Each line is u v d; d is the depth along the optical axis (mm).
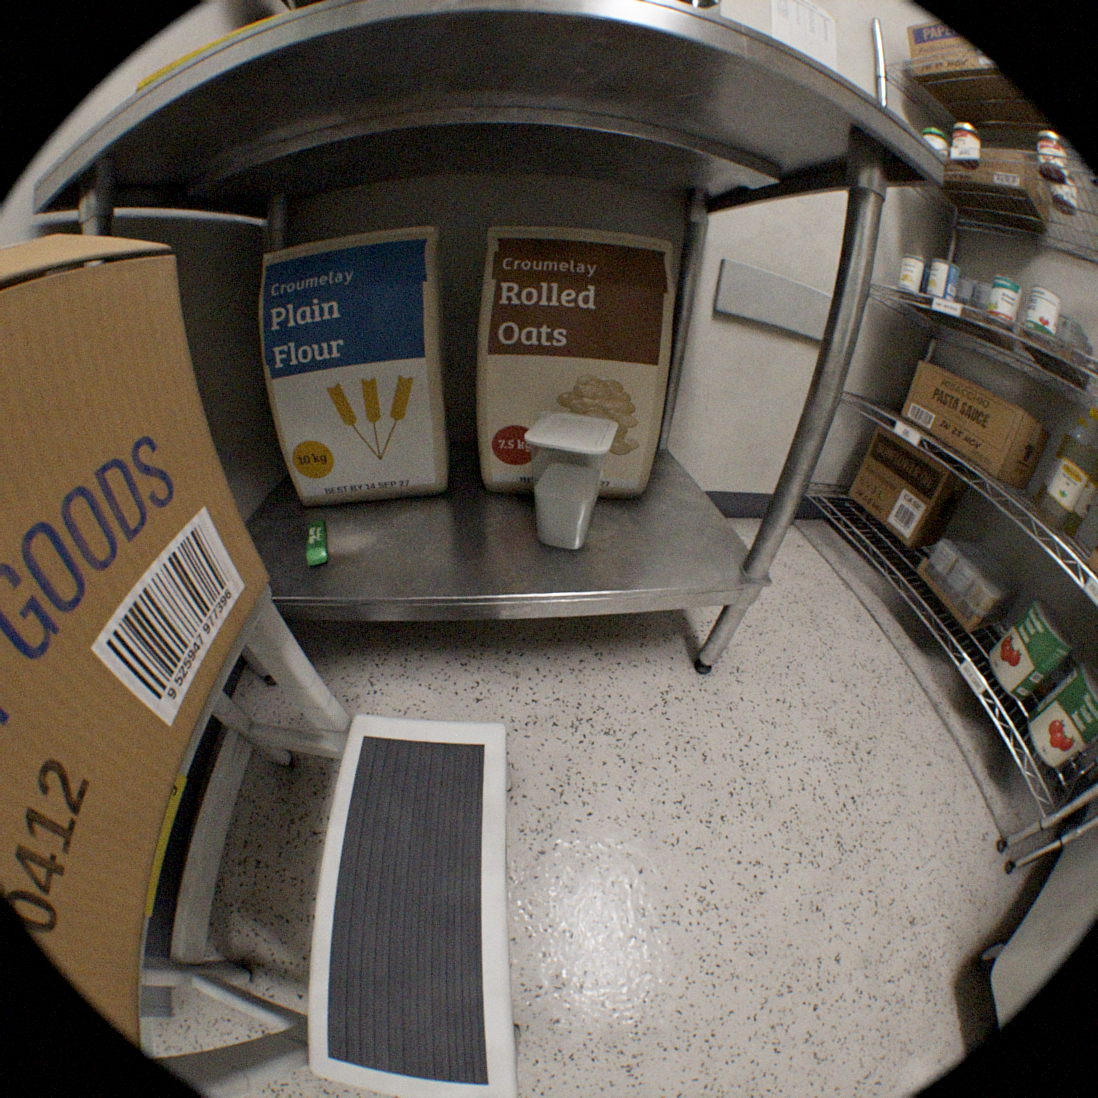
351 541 540
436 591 471
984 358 578
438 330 494
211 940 190
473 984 165
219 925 217
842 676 671
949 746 484
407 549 534
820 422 368
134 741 82
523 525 600
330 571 483
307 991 191
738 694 649
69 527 63
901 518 826
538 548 555
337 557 508
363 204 513
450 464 763
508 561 528
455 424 878
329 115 198
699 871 396
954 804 377
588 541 577
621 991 258
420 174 480
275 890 300
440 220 572
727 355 828
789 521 459
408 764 327
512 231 448
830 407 354
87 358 58
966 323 492
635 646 740
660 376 537
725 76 145
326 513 598
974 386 487
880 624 797
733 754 551
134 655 94
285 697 565
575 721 603
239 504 614
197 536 144
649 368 530
